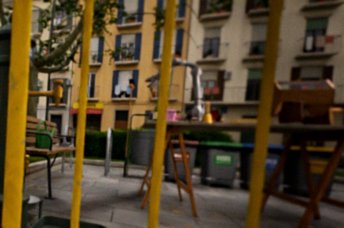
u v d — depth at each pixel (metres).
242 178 3.354
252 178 0.286
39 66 7.750
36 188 2.589
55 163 4.828
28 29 0.383
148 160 3.671
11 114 0.386
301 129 1.645
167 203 2.264
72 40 6.941
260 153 0.279
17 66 0.379
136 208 2.030
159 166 0.319
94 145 5.958
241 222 1.810
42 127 3.210
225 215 1.973
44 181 3.027
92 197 2.329
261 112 0.279
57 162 4.962
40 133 2.205
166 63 0.312
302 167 2.981
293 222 1.888
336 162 1.564
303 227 1.633
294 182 3.067
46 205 1.963
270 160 3.071
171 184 3.358
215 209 2.146
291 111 1.673
